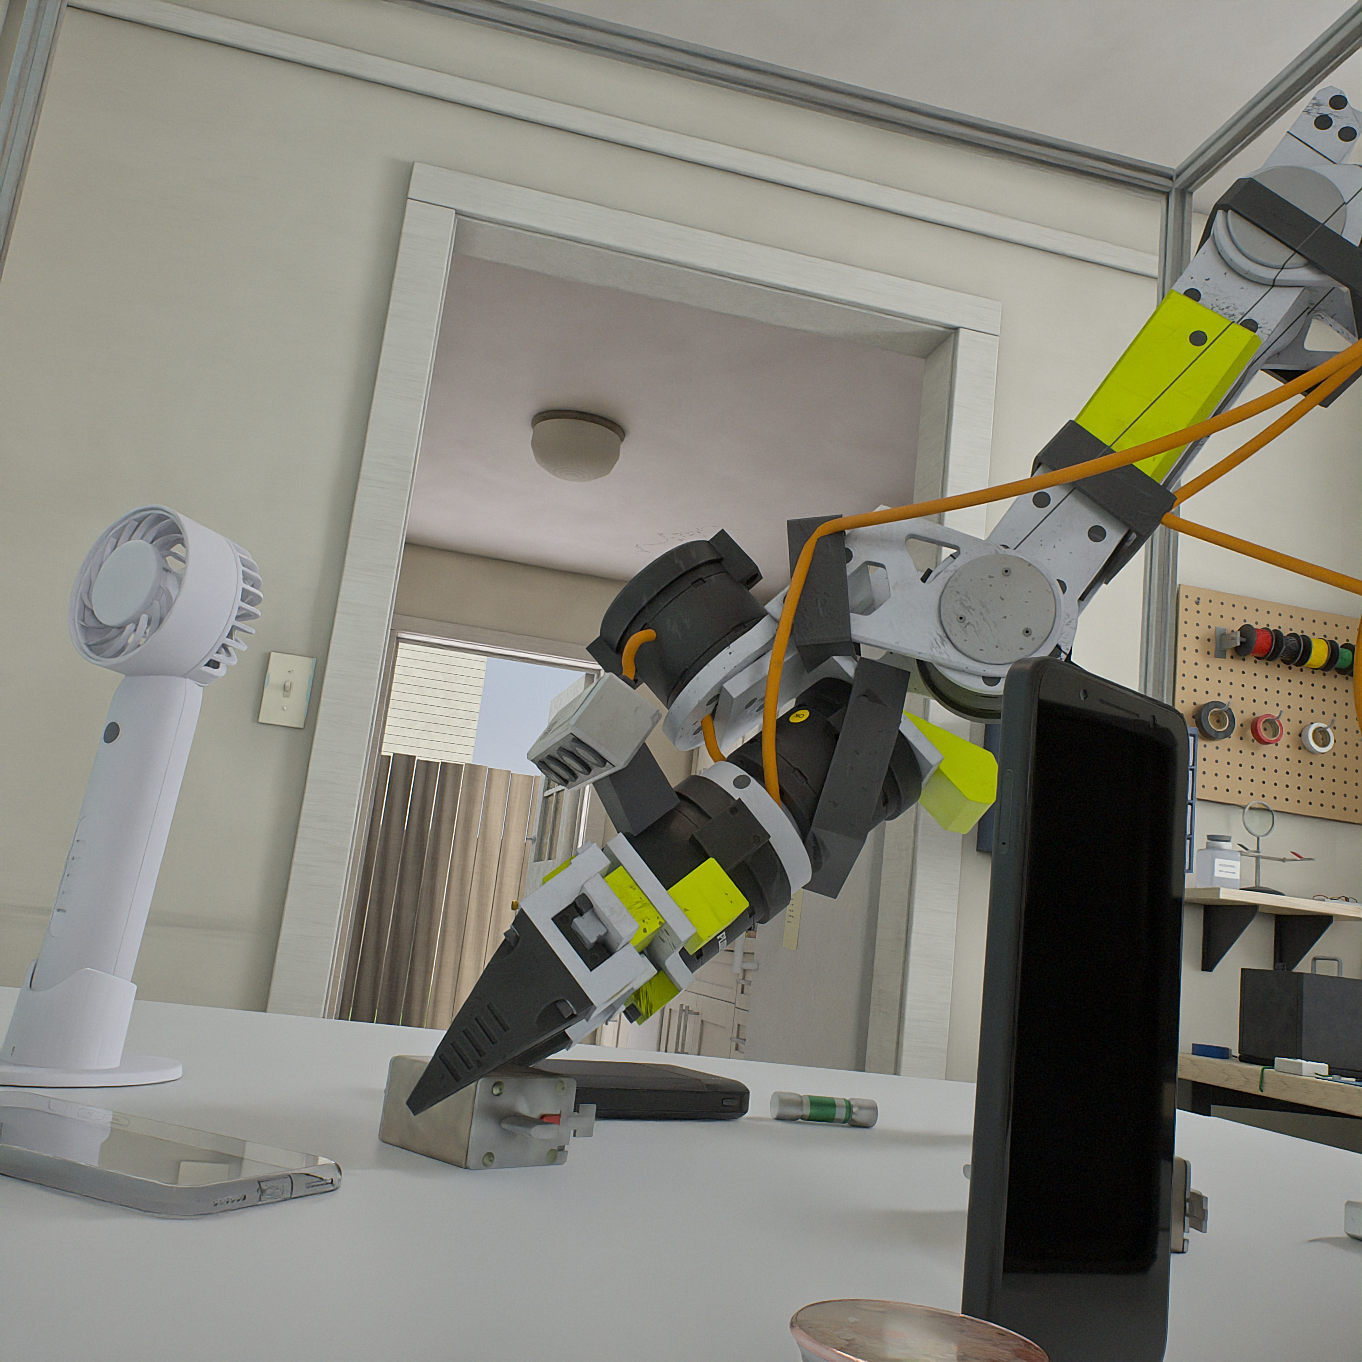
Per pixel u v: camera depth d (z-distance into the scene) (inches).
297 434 83.68
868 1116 25.35
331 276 85.95
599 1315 11.01
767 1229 15.16
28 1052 19.57
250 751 79.78
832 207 95.91
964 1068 87.41
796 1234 15.08
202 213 84.57
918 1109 29.85
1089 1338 10.33
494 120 90.59
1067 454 19.07
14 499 78.91
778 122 96.00
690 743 21.10
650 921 16.42
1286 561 18.11
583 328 136.43
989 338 96.46
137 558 21.29
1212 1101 85.55
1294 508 101.38
